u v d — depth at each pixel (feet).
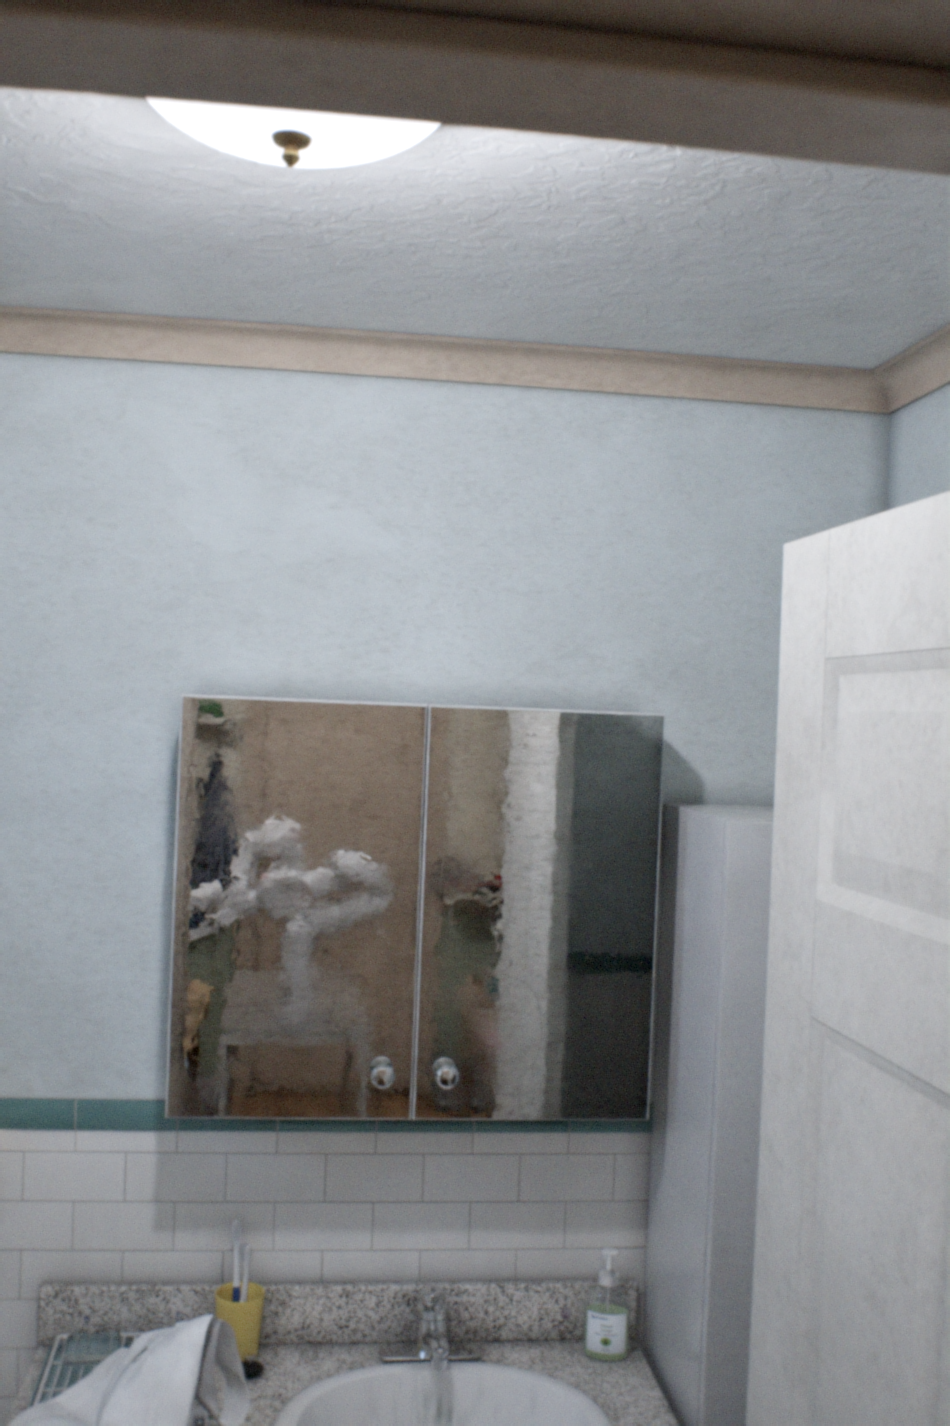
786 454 6.847
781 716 4.232
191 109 3.539
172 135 4.266
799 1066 3.968
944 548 3.229
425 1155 6.610
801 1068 3.952
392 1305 6.519
